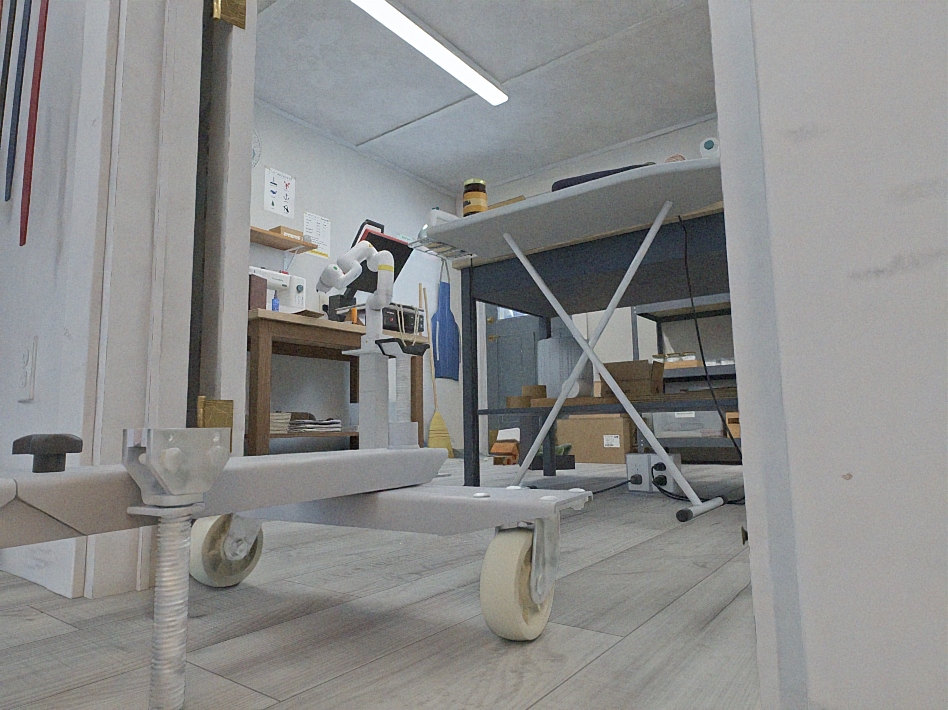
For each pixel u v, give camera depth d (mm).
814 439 307
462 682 538
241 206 1068
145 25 967
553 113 3839
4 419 1125
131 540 880
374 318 2859
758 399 340
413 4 2831
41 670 584
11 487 407
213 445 487
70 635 685
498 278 2291
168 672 449
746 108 358
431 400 4659
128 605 800
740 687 518
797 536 308
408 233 4618
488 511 656
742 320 349
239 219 1064
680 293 2381
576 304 2559
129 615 756
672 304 3480
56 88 1115
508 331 4792
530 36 3078
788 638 321
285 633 678
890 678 280
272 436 2787
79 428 868
